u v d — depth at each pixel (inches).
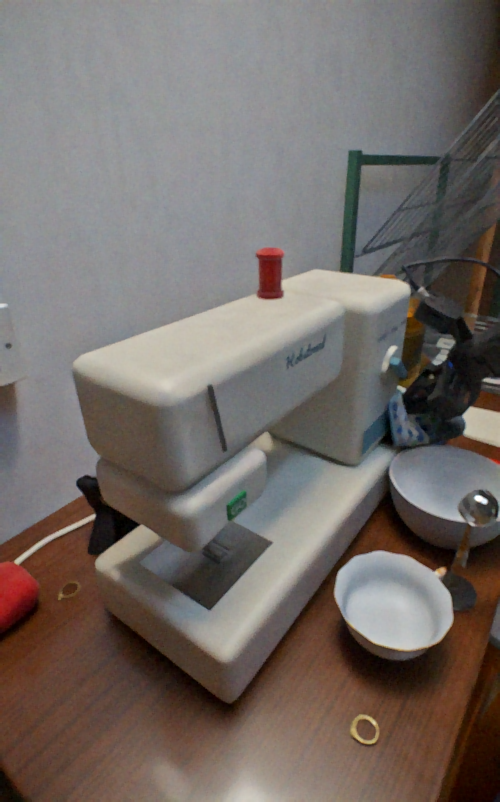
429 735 14.26
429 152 56.70
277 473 21.42
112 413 12.32
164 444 11.62
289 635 17.32
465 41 56.64
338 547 19.35
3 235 18.98
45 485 23.90
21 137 18.54
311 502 19.56
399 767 13.50
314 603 18.58
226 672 13.88
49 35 18.39
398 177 50.90
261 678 15.88
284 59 30.26
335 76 35.62
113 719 14.74
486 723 35.85
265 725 14.54
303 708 14.99
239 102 27.96
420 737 14.21
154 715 14.83
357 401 19.86
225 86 26.70
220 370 12.41
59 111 19.48
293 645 16.96
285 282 20.52
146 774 13.40
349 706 15.04
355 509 19.91
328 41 33.68
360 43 37.28
